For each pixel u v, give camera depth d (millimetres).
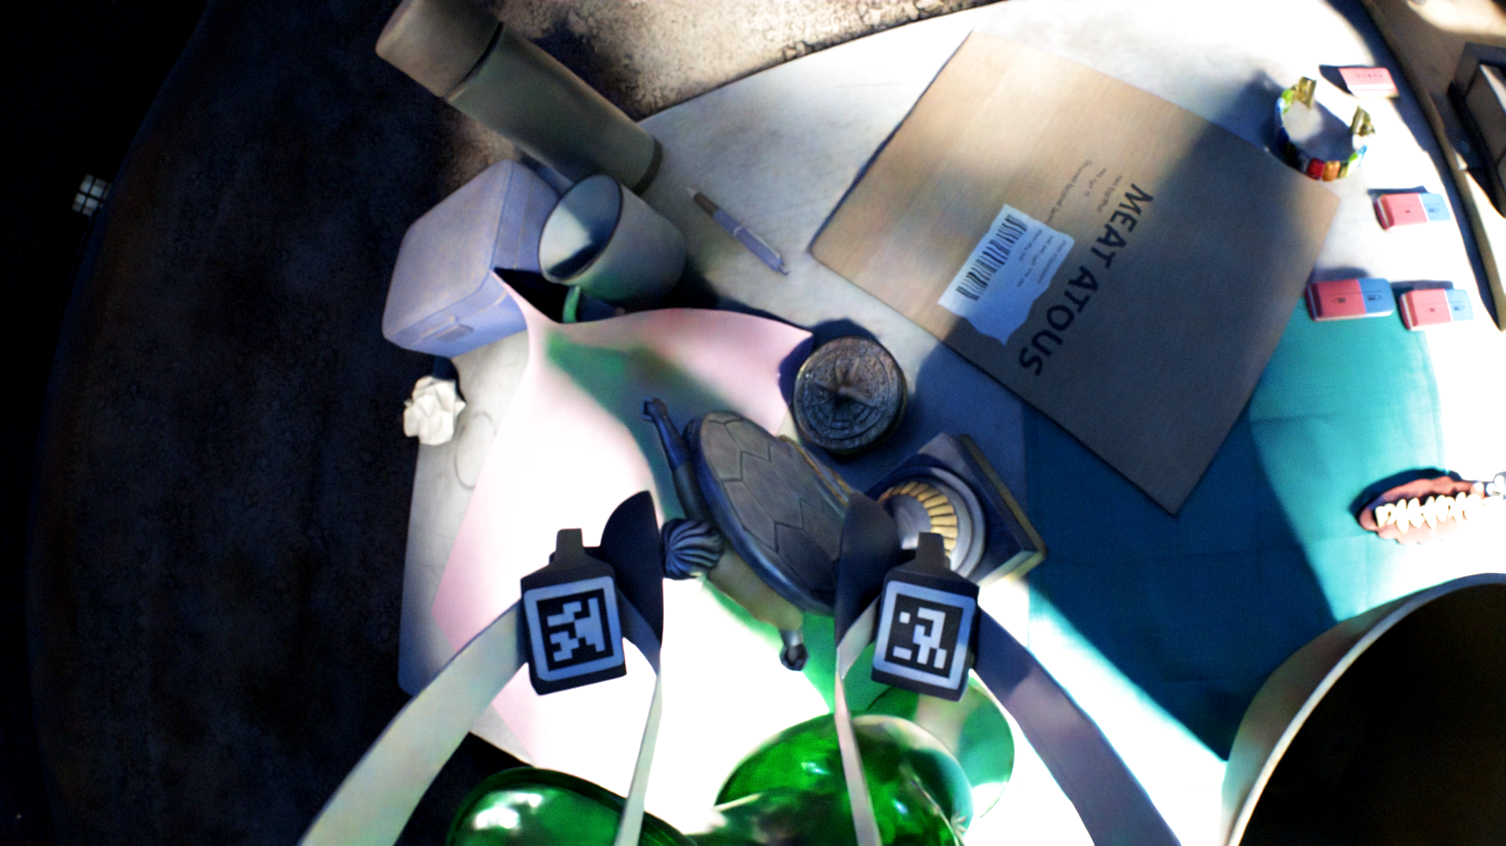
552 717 439
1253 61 256
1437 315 171
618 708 406
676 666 390
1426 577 161
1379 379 197
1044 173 323
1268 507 225
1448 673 107
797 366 391
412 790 60
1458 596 88
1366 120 192
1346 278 215
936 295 347
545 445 512
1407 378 186
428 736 67
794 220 423
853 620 129
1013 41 357
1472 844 54
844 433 347
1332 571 197
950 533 246
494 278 480
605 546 137
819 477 210
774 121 458
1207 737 214
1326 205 221
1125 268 287
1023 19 355
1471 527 147
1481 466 148
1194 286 263
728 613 379
